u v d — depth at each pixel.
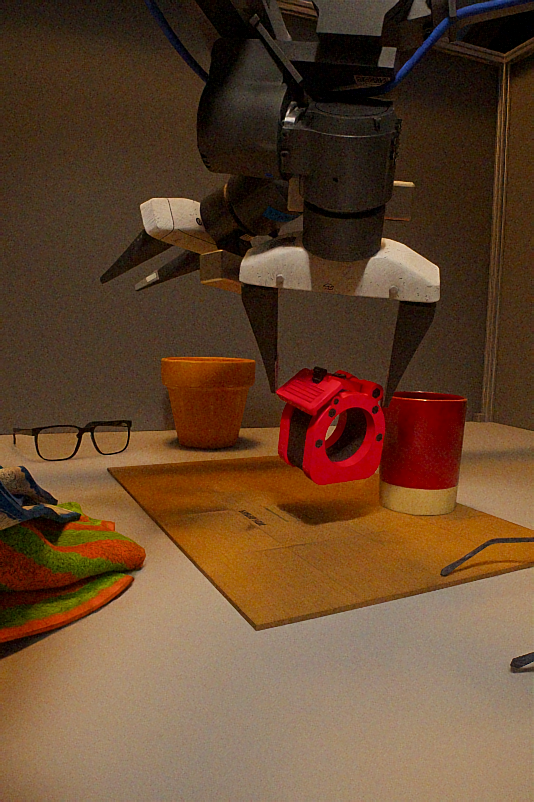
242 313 1.032
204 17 0.334
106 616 0.341
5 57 0.857
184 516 0.524
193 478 0.664
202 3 0.321
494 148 1.176
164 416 1.005
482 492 0.650
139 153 0.941
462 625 0.342
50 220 0.907
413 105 1.102
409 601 0.373
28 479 0.345
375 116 0.317
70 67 0.890
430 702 0.266
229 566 0.413
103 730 0.240
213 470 0.706
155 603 0.361
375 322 1.125
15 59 0.862
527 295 1.130
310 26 1.015
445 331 1.183
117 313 0.959
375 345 1.131
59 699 0.260
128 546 0.396
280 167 0.348
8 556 0.322
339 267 0.384
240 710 0.258
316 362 1.092
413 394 0.610
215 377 0.816
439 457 0.538
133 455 0.796
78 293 0.934
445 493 0.547
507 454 0.875
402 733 0.244
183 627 0.332
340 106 0.333
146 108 0.937
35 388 0.928
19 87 0.869
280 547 0.454
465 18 0.318
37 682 0.272
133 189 0.945
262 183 0.471
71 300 0.932
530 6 0.320
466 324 1.199
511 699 0.269
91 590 0.359
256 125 0.331
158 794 0.206
